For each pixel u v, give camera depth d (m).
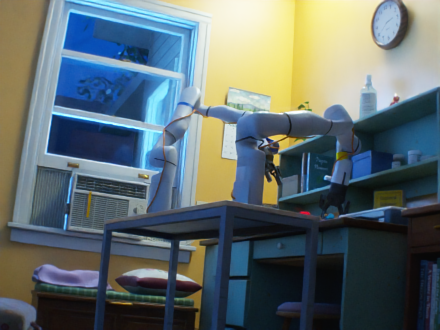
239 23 3.642
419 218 1.813
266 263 2.489
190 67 3.501
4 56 3.034
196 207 1.812
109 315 2.599
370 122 2.571
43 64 3.100
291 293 2.515
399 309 1.887
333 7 3.352
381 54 2.839
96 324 2.332
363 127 2.652
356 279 1.839
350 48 3.119
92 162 3.190
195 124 3.391
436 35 2.459
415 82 2.560
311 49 3.532
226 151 3.445
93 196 3.032
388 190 2.573
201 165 3.376
